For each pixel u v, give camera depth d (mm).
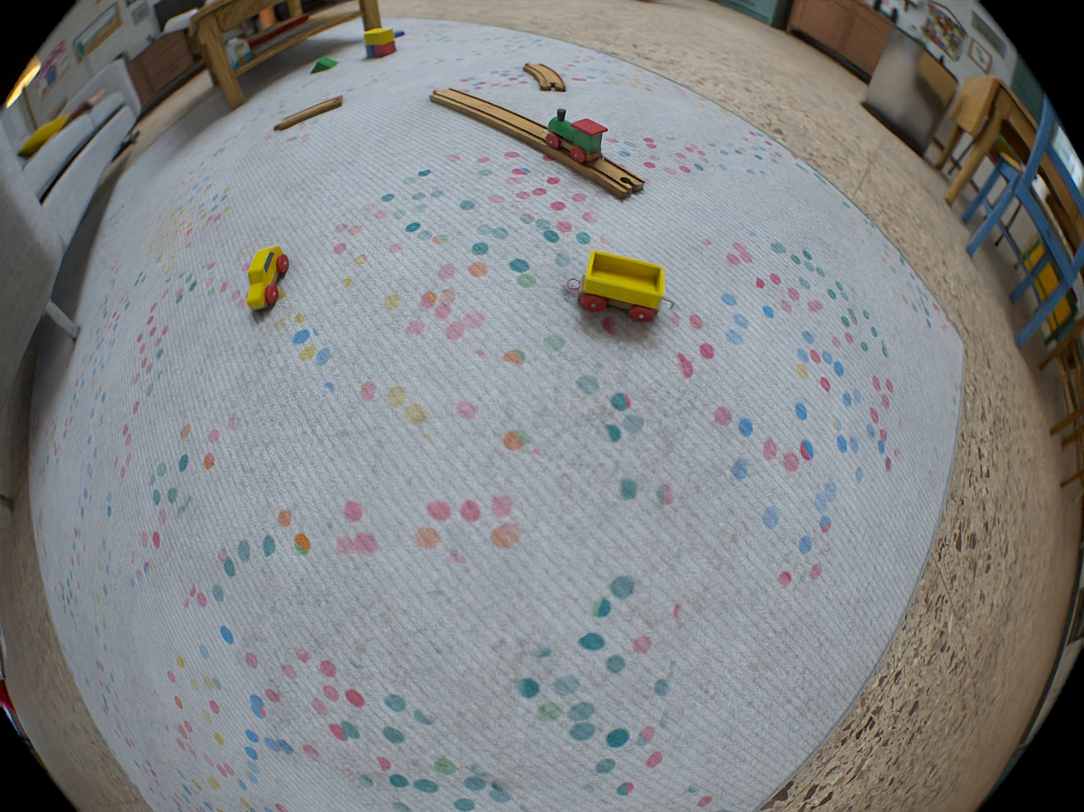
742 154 452
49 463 260
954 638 188
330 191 406
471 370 315
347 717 212
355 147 445
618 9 903
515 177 403
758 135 488
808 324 338
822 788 153
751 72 682
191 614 228
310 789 173
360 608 247
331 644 235
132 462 277
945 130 1004
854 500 271
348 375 313
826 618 234
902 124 696
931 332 351
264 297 327
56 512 232
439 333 327
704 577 257
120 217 496
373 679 227
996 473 268
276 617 239
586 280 301
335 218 386
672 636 241
